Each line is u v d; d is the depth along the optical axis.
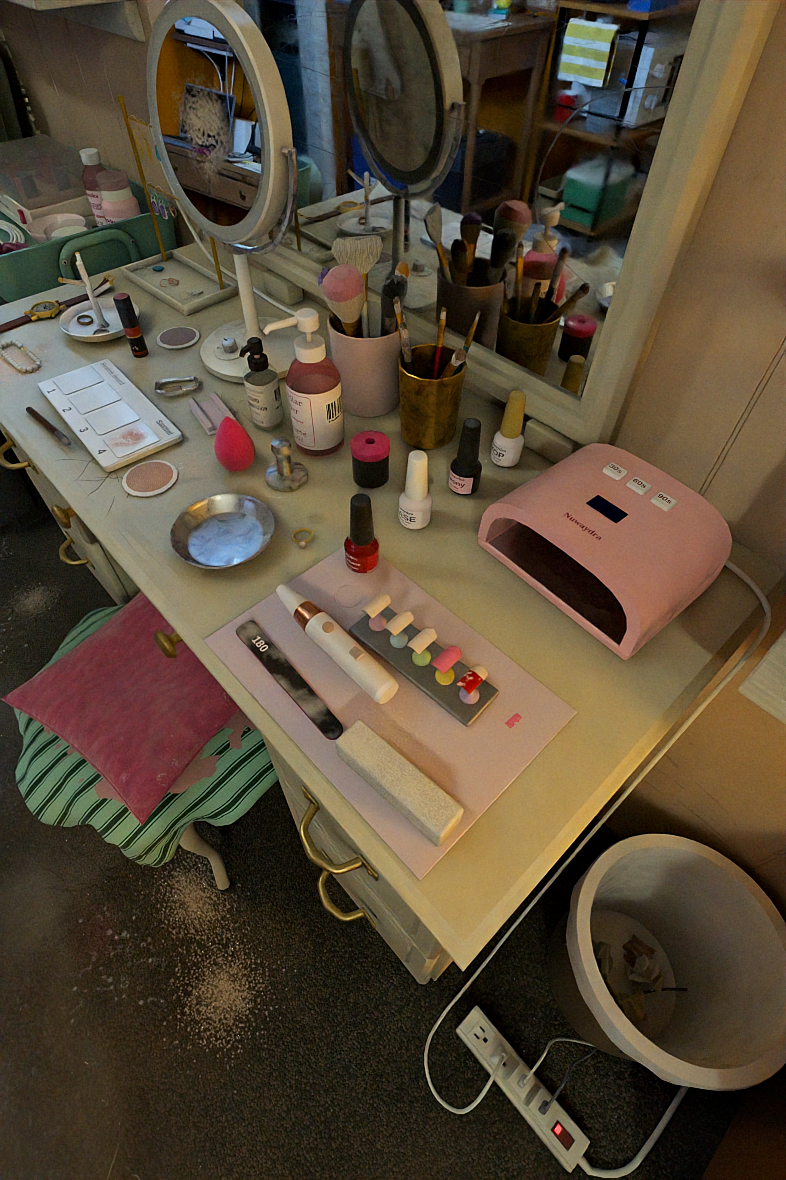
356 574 0.529
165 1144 0.847
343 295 0.546
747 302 0.453
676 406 0.539
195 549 0.546
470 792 0.407
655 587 0.440
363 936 1.009
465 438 0.548
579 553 0.449
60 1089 0.884
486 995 0.957
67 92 1.088
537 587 0.512
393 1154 0.841
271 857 1.087
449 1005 0.943
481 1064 0.903
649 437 0.577
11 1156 0.839
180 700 0.737
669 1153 0.842
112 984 0.966
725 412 0.509
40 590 1.475
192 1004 0.949
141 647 0.796
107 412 0.665
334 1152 0.842
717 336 0.482
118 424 0.651
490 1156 0.840
